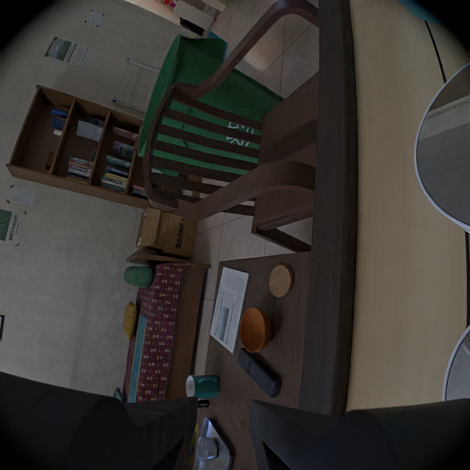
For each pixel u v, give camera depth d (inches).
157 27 118.06
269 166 19.62
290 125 32.83
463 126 6.35
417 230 8.67
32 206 87.21
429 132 7.22
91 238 96.48
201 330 82.12
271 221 33.56
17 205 84.73
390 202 9.76
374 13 11.69
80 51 98.94
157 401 2.78
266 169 19.72
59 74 94.48
